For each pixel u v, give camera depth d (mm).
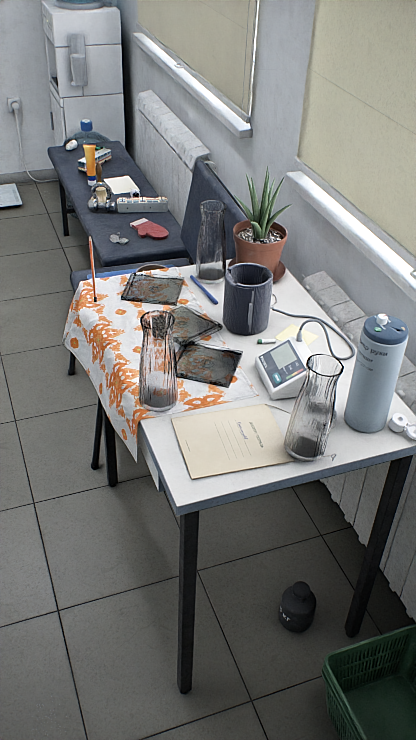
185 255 2632
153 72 3299
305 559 2064
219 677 1772
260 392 1502
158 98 3156
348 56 1719
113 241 2626
